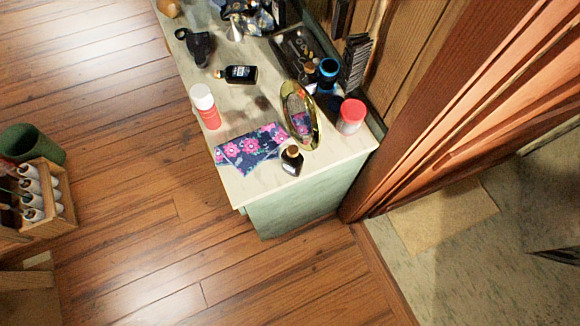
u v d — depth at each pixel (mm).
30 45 2215
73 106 2031
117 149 1919
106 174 1855
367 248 1717
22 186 1586
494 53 494
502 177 1895
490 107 716
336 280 1650
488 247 1732
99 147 1924
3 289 1365
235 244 1712
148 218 1758
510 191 1862
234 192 895
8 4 2360
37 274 1550
